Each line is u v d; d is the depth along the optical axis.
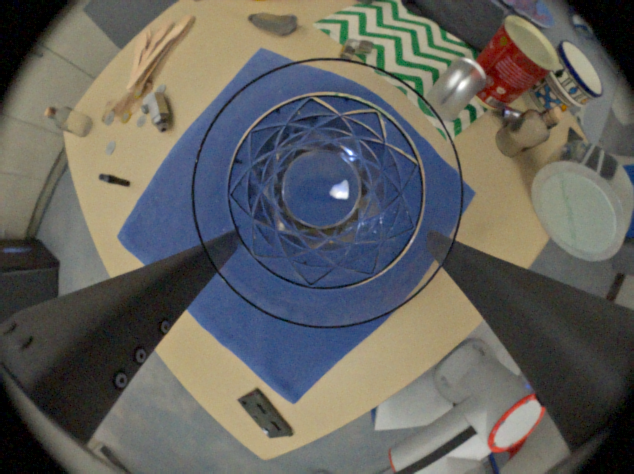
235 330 0.249
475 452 0.219
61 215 1.092
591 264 0.878
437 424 0.293
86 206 0.271
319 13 0.247
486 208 0.237
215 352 0.258
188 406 1.032
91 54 0.652
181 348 0.261
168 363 0.263
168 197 0.256
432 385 0.427
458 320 0.241
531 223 0.233
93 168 0.270
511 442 0.211
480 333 0.420
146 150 0.262
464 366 0.364
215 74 0.256
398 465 0.262
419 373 0.243
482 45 0.223
